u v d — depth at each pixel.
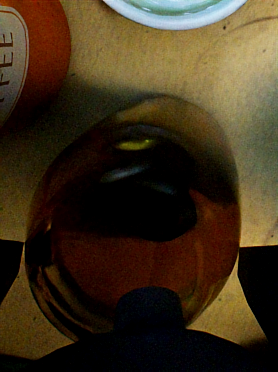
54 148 0.197
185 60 0.196
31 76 0.155
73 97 0.196
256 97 0.197
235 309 0.200
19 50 0.141
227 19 0.196
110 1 0.172
